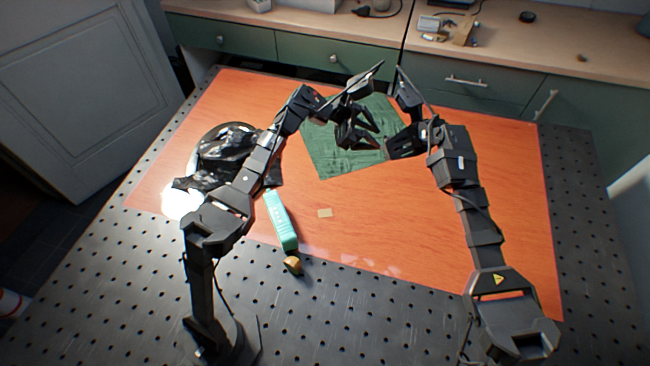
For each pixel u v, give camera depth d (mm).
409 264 952
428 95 1467
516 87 1319
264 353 820
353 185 1115
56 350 826
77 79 1571
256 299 897
